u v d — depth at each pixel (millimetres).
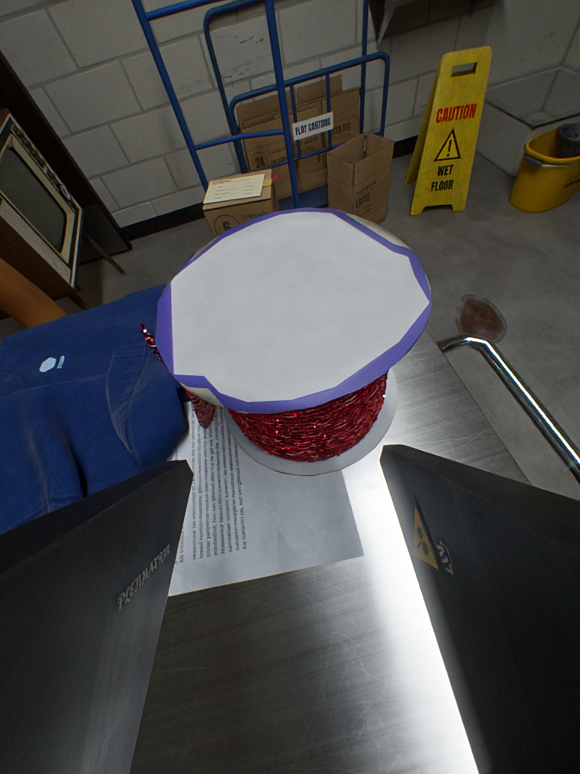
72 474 213
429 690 146
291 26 1458
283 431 167
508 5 1580
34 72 1371
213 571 186
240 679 159
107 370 281
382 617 163
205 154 1797
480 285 1413
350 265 151
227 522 199
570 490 949
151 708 159
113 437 243
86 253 1976
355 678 152
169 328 149
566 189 1505
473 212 1677
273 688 155
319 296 143
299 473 206
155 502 78
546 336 1228
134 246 2053
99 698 52
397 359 118
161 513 81
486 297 1373
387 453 99
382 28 1499
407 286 140
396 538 180
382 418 216
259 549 188
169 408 216
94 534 54
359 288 142
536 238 1506
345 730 144
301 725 147
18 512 219
